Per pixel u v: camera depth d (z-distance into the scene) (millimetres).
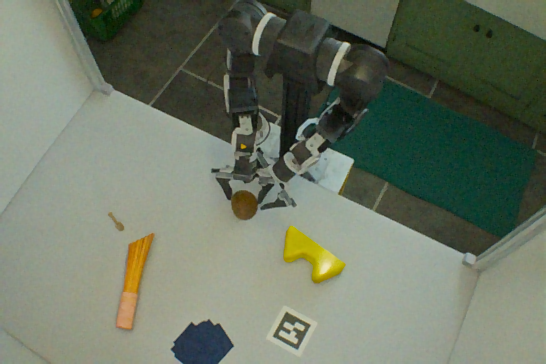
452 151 2337
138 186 1368
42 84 1263
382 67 1052
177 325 1206
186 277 1260
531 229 974
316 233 1317
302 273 1270
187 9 2711
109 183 1370
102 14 2393
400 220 2184
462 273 1273
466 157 2324
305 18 1066
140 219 1326
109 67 2529
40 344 1172
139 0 2653
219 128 2373
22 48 1130
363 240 1311
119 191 1360
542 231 958
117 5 2486
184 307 1226
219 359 1164
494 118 2432
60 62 1293
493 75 2237
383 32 2384
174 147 1423
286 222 1330
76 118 1462
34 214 1325
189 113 2408
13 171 1300
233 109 1200
